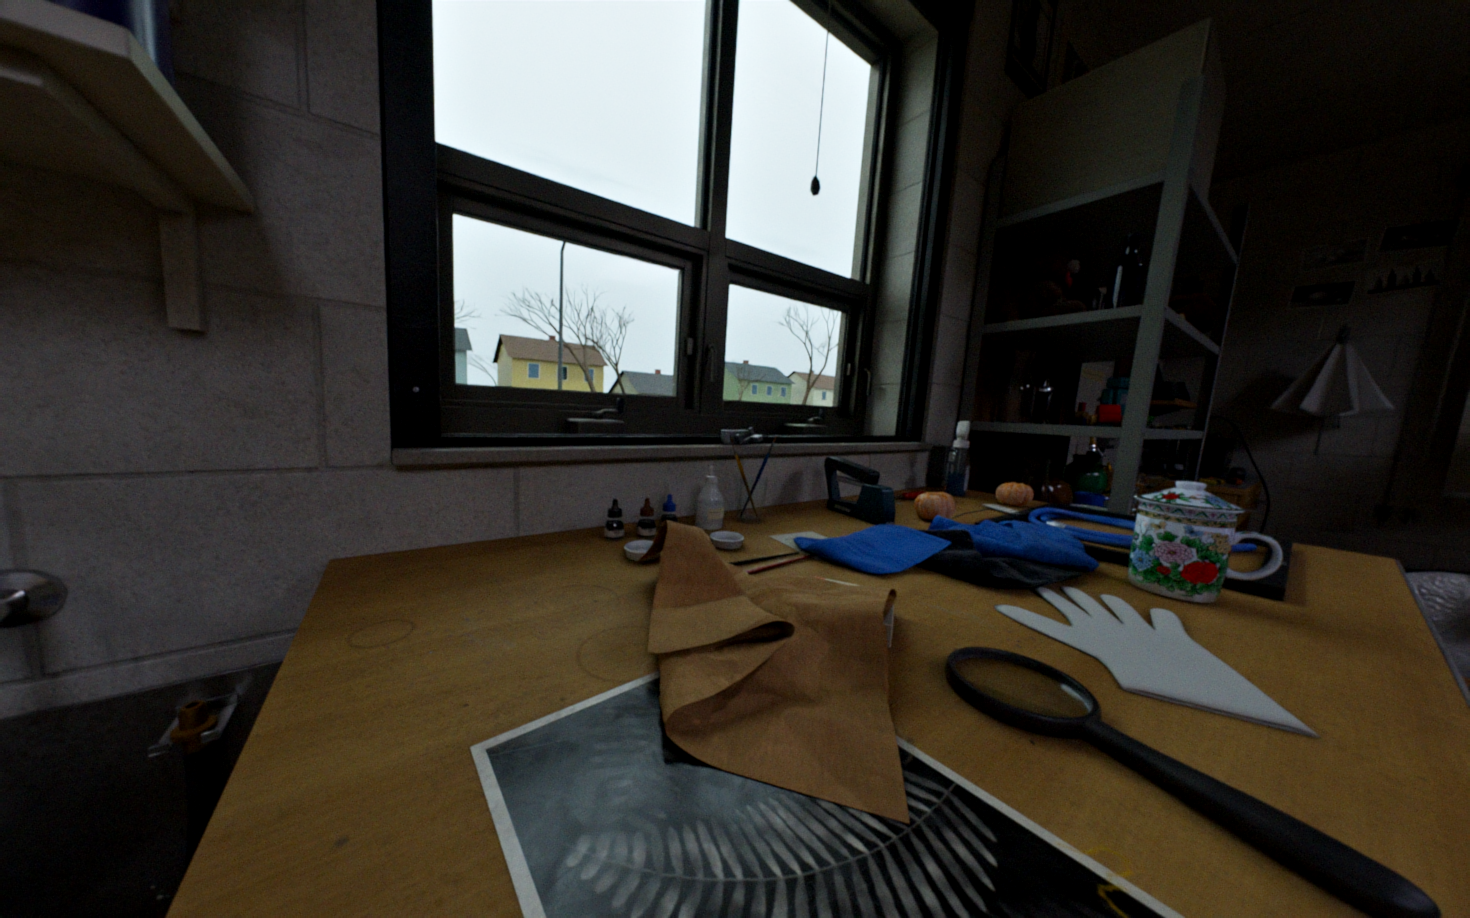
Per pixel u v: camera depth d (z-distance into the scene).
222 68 0.399
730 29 0.898
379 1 0.461
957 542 0.558
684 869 0.175
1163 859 0.187
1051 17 1.257
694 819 0.196
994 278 1.250
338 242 0.459
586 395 0.858
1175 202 0.890
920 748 0.245
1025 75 1.217
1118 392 1.146
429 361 0.528
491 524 0.581
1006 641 0.368
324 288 0.458
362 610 0.375
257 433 0.443
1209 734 0.266
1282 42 1.471
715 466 0.782
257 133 0.416
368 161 0.464
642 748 0.236
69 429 0.377
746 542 0.618
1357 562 0.646
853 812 0.203
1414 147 1.858
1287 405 2.000
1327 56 1.518
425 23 0.485
